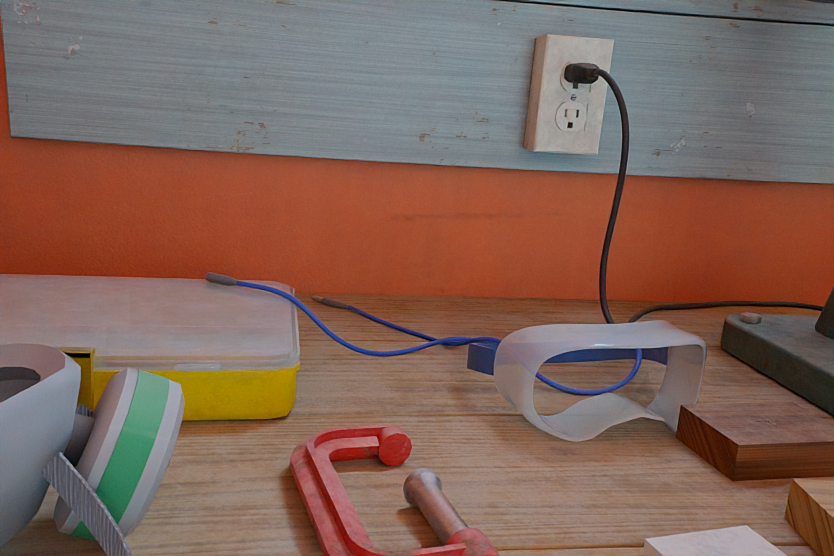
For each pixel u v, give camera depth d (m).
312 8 0.756
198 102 0.760
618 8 0.810
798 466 0.505
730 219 0.918
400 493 0.445
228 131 0.771
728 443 0.497
